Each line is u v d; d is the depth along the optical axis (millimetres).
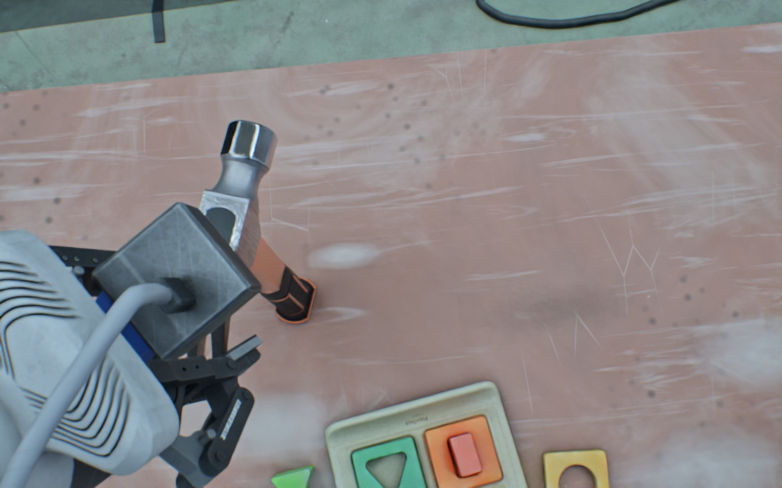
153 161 718
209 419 354
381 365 678
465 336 685
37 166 715
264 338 682
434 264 700
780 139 732
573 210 713
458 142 727
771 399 676
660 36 755
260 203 710
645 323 690
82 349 194
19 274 213
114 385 212
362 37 1675
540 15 1693
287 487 624
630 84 743
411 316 688
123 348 222
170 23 1675
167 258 243
